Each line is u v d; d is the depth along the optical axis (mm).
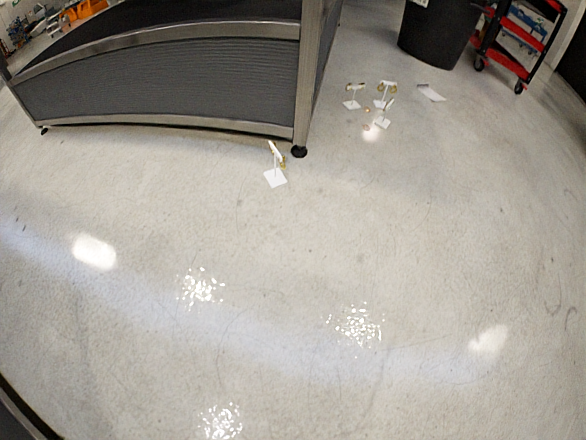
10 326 351
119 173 558
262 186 537
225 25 310
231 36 335
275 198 523
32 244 460
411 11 752
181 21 324
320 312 420
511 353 356
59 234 476
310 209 513
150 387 347
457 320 404
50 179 561
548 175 629
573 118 1182
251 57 370
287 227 493
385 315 416
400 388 353
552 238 491
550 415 243
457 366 361
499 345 369
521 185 582
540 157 677
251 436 318
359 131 628
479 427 289
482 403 315
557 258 458
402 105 706
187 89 460
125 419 310
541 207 545
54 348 352
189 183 540
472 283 438
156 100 498
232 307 422
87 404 310
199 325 405
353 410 339
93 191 534
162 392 345
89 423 290
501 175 592
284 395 354
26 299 391
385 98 717
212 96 469
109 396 327
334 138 610
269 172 547
